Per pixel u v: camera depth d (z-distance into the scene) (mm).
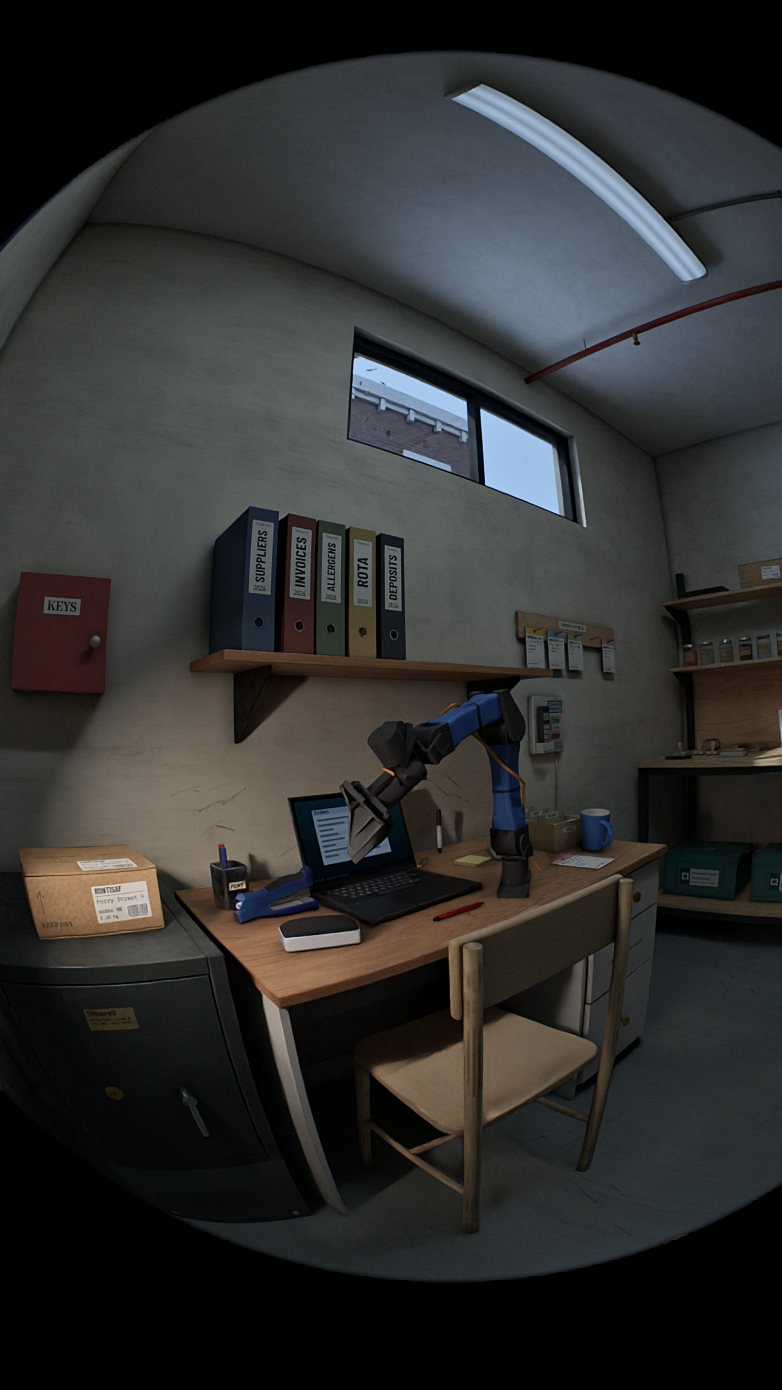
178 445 1195
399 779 940
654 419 2685
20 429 873
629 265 1496
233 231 1224
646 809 2416
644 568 2816
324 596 1178
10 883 720
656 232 1227
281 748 1343
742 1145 656
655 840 2654
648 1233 380
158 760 1117
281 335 1415
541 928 727
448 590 1796
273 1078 714
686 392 2365
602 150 900
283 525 1144
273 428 1392
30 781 888
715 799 2784
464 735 1062
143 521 1130
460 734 1049
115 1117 424
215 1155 517
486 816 1814
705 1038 1307
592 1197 639
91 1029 473
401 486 1699
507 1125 1031
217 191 988
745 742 2643
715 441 2814
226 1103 579
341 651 1196
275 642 1132
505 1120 1057
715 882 2224
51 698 949
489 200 1219
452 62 458
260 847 1266
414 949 842
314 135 825
